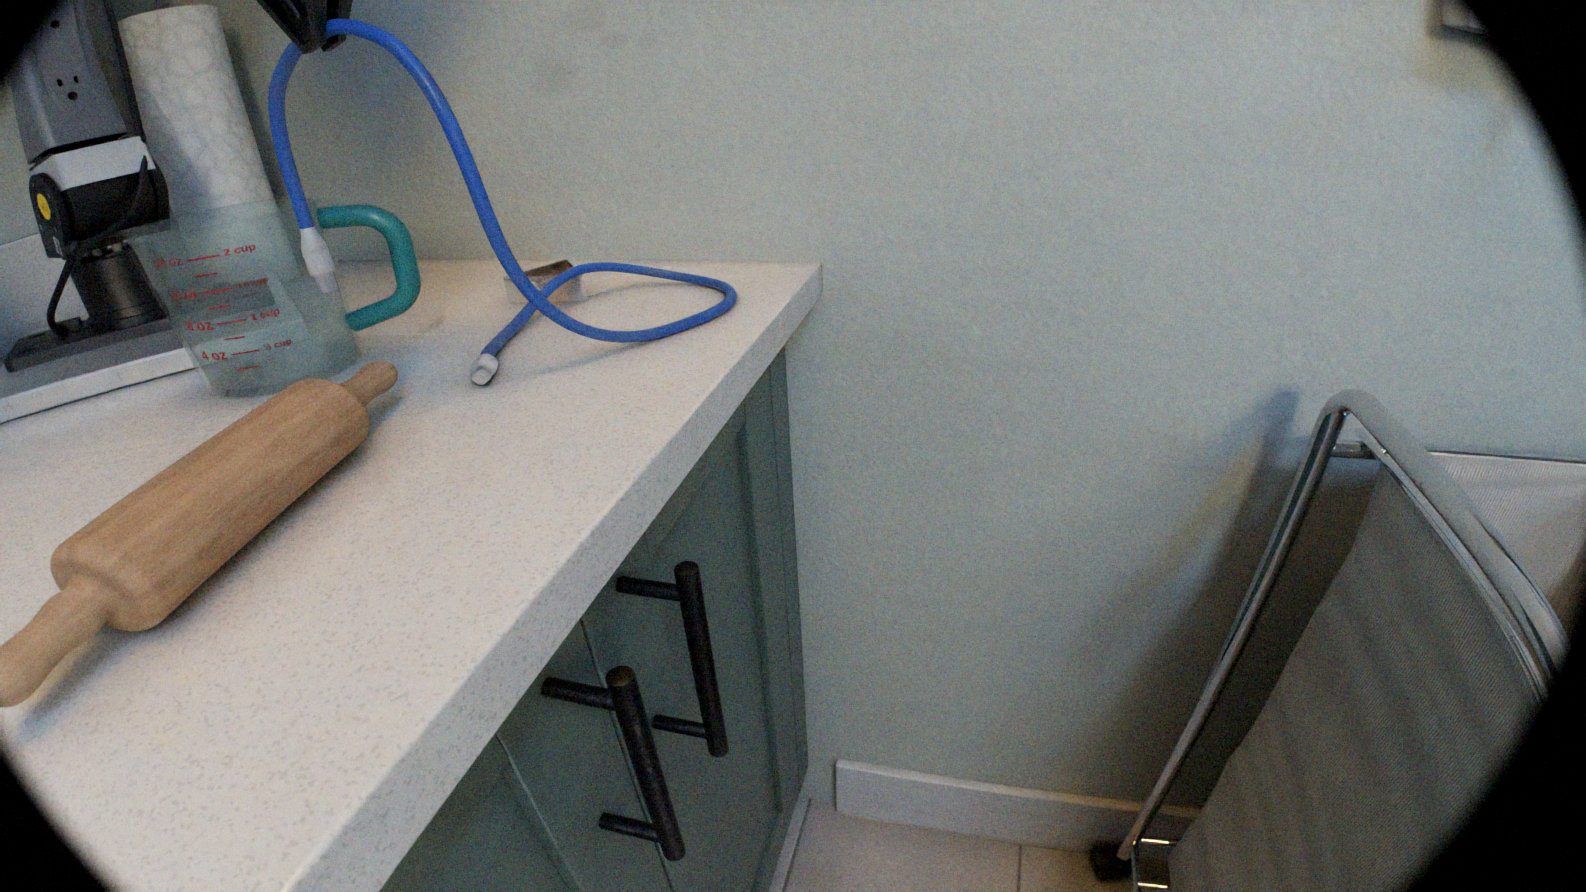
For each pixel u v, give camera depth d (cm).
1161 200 49.9
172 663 20.1
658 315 48.4
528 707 29.2
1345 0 39.6
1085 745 82.6
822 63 51.1
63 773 15.9
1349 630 48.5
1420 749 36.9
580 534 25.6
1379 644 44.4
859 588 78.2
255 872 13.9
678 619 47.4
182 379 43.1
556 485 28.8
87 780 15.8
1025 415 61.9
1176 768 72.6
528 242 65.8
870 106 51.9
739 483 57.7
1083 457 62.6
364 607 22.4
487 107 59.6
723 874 64.3
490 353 40.8
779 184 56.8
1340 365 52.2
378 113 62.5
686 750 48.8
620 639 37.3
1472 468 46.6
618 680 28.3
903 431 66.0
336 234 71.2
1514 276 44.7
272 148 67.6
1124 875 86.7
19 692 16.3
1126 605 69.9
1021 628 75.2
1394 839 36.2
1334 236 47.6
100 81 40.7
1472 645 34.2
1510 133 39.9
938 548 72.3
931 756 91.2
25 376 41.6
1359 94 42.4
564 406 35.7
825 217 57.3
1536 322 45.7
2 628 21.3
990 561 71.4
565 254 65.4
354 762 16.9
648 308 50.0
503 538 25.6
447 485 29.2
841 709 90.5
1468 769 31.6
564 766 32.5
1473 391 49.9
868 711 89.3
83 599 19.1
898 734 90.3
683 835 49.7
